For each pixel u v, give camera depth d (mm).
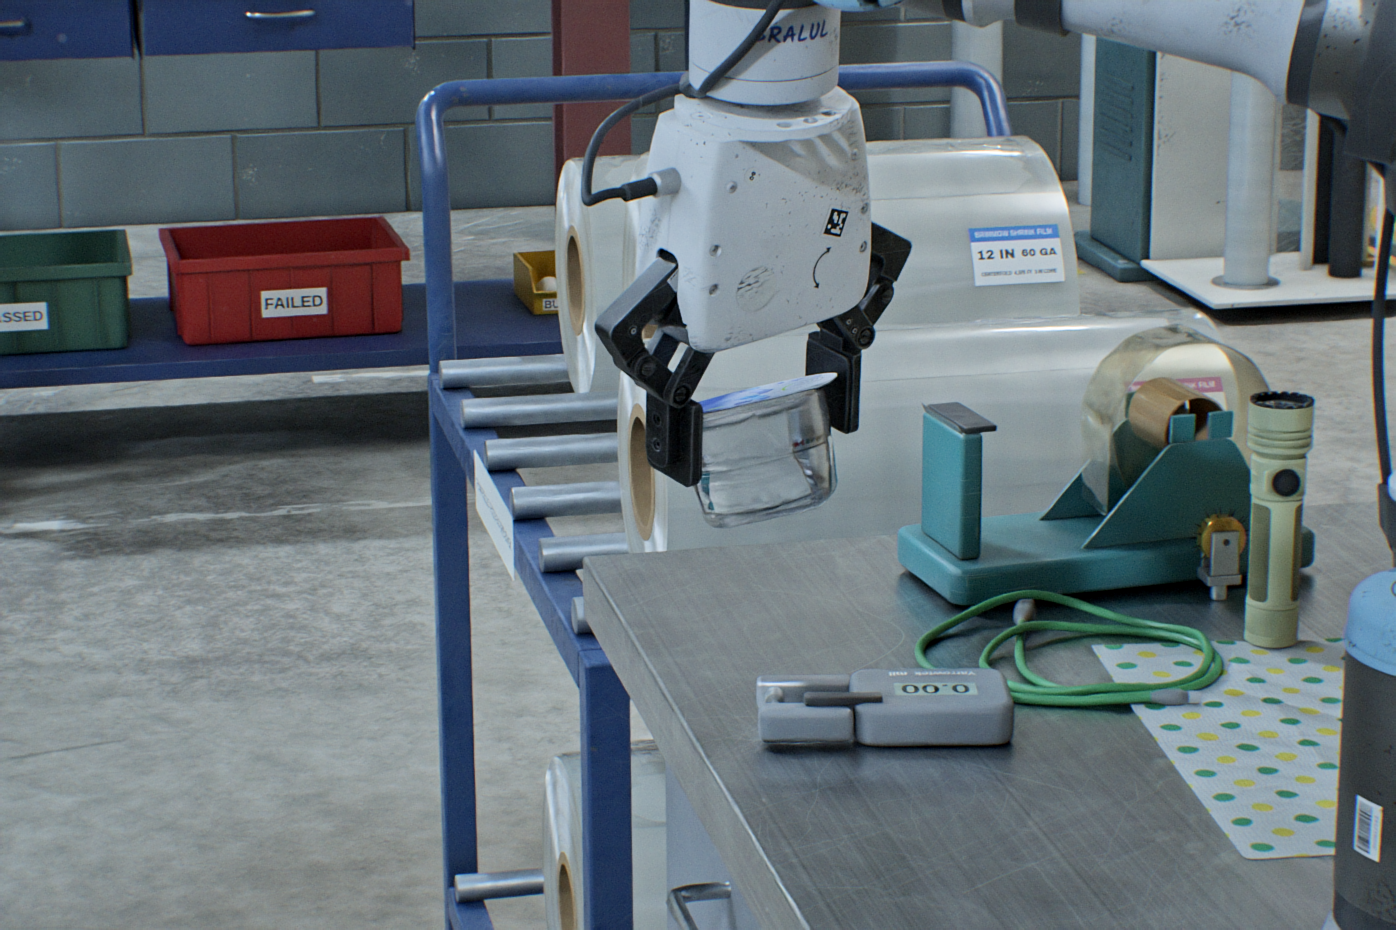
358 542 4819
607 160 2640
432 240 2773
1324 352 5974
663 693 1656
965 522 1784
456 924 2850
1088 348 2141
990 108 2882
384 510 4987
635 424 2163
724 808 1515
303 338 5273
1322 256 6508
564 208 2698
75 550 4790
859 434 2082
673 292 1316
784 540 2086
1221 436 1821
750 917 1617
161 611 4498
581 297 2705
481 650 4320
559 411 2609
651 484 2183
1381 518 1236
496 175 7429
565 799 2492
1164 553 1809
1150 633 1730
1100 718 1609
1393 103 1061
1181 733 1584
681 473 1354
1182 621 1760
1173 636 1721
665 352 1346
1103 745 1572
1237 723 1598
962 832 1463
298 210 7352
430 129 2776
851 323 1379
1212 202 6556
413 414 5572
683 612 1782
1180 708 1621
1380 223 6230
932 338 2137
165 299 5583
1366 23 1064
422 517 4948
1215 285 6322
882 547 1901
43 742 3985
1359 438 5366
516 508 2334
